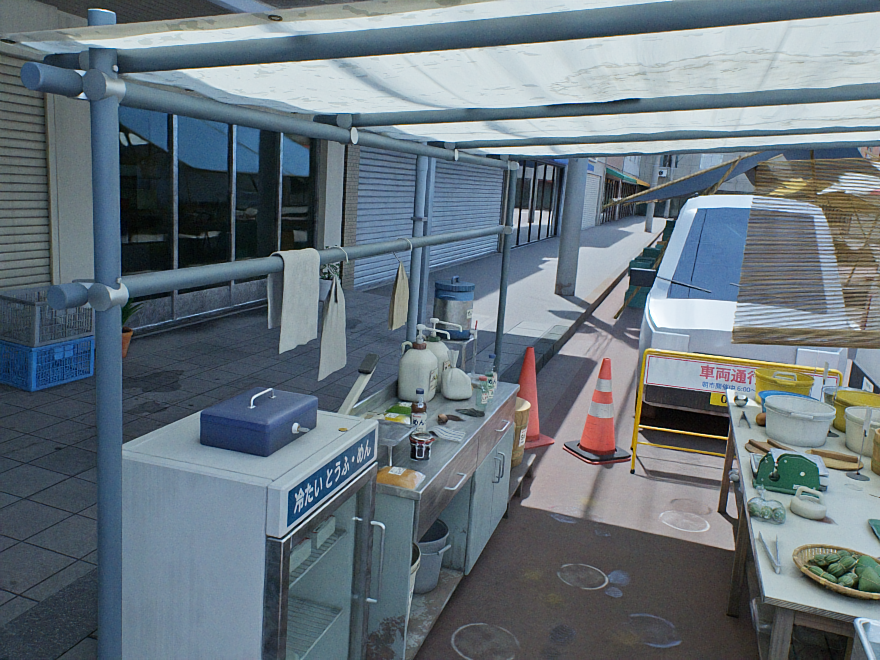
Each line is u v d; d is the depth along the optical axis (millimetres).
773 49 1436
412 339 5545
